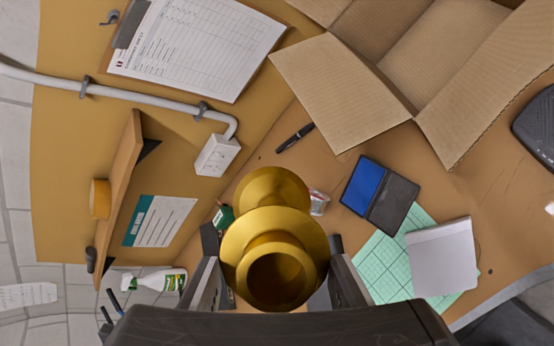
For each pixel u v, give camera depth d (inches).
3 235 26.29
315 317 3.02
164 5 16.14
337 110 15.11
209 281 4.74
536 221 12.82
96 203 23.64
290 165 29.45
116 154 24.75
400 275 19.86
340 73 16.34
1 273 31.25
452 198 17.83
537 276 12.42
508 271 13.68
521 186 13.77
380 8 18.18
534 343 29.04
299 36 24.10
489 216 15.47
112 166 25.64
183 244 43.27
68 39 14.83
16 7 13.37
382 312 2.99
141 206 32.52
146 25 16.69
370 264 21.87
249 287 4.64
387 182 21.61
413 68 20.48
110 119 22.16
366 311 3.05
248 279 4.82
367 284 21.77
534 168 13.18
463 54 17.09
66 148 21.54
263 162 32.41
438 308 17.01
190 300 3.96
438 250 17.49
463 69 11.43
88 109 20.19
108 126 22.57
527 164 13.54
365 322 2.87
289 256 5.40
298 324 2.92
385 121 14.18
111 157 25.23
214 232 35.96
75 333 48.93
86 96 19.21
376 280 21.26
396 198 20.88
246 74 23.99
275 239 4.79
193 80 22.22
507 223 14.30
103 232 27.52
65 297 44.78
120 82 20.10
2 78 15.55
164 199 33.42
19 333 43.28
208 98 24.38
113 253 37.31
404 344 2.42
